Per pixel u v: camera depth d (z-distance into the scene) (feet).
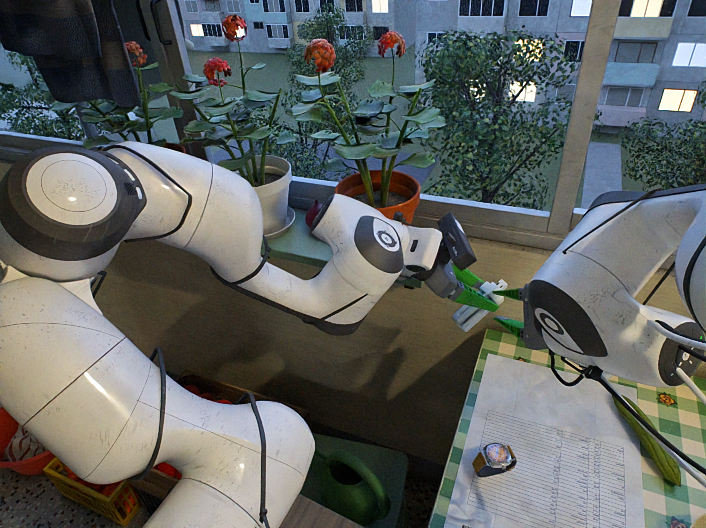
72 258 1.388
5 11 2.519
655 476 2.764
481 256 3.542
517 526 2.590
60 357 1.332
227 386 5.268
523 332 2.433
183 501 1.463
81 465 1.361
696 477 1.621
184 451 1.483
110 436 1.350
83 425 1.333
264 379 5.699
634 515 2.597
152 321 5.989
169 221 1.741
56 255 1.358
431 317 4.079
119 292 5.916
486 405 3.223
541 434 3.023
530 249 3.393
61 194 1.304
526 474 2.820
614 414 3.104
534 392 3.282
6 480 5.847
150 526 1.429
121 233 1.467
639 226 1.668
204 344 5.800
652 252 1.676
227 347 5.631
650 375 1.624
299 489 1.680
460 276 2.919
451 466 2.894
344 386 5.134
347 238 2.268
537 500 2.695
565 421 3.086
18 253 1.387
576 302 1.644
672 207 1.481
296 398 5.650
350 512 3.615
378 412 5.151
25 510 5.526
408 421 5.027
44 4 2.355
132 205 1.482
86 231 1.343
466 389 4.402
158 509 1.493
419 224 3.682
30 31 2.468
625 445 2.926
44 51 2.535
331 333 2.388
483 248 3.497
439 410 4.724
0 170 5.460
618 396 1.909
